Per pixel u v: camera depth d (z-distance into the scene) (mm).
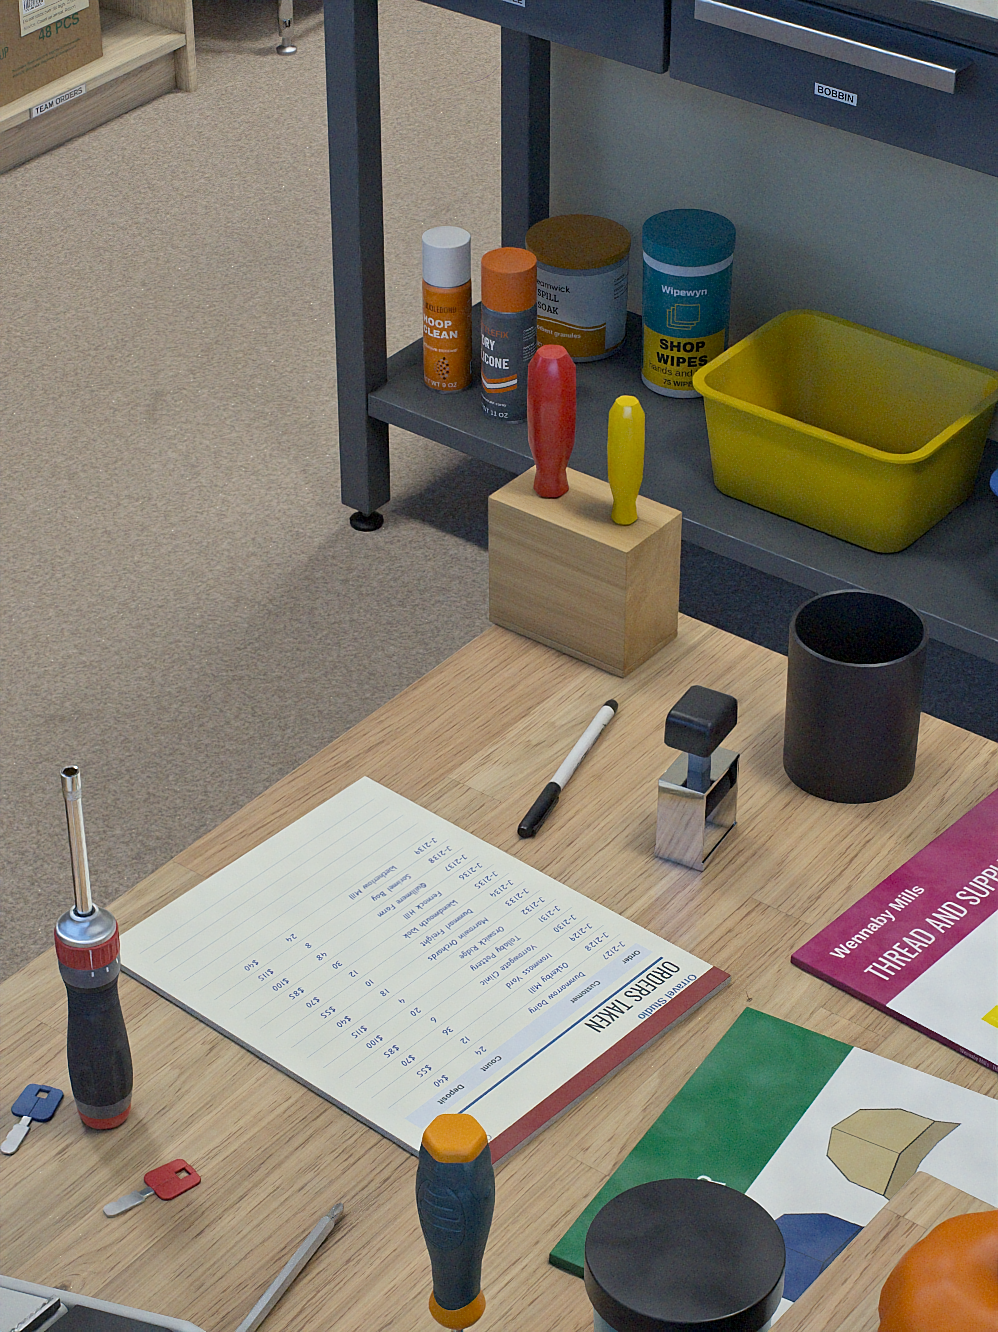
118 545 3789
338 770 1869
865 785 1832
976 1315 1158
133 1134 1608
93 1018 1565
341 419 3736
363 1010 1680
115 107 4802
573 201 3899
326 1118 1617
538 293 3723
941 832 1817
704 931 1742
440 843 1801
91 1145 1601
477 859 1789
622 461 1888
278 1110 1622
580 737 1896
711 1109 1612
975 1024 1668
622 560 1898
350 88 3469
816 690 1804
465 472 3929
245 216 4527
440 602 3683
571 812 1834
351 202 3552
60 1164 1589
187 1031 1674
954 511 3471
